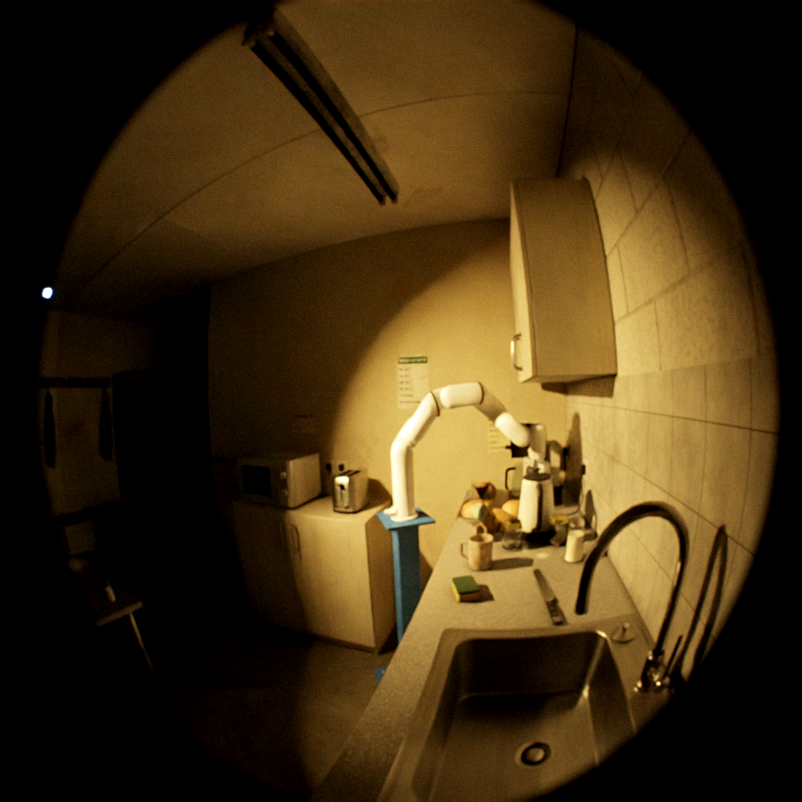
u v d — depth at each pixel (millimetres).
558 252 1013
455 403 1451
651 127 420
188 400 3802
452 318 2121
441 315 2139
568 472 1837
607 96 571
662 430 621
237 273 2583
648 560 631
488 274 2056
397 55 776
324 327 2353
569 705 557
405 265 2195
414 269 2180
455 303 2115
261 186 1470
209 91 730
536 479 1240
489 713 604
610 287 965
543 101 942
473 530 1420
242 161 1223
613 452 1008
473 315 2087
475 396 1443
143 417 3045
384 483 2253
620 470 926
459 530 1435
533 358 1048
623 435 907
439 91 962
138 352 3331
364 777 316
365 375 2276
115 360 2948
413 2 543
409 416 2202
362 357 2280
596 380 1222
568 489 1817
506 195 1728
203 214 1572
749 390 281
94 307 2332
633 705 343
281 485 2024
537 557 1087
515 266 1431
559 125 1066
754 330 263
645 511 394
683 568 368
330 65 788
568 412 1849
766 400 236
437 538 2164
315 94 869
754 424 267
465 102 1017
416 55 778
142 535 2818
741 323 297
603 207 890
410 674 592
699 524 413
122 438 2836
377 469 2264
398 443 1520
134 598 899
